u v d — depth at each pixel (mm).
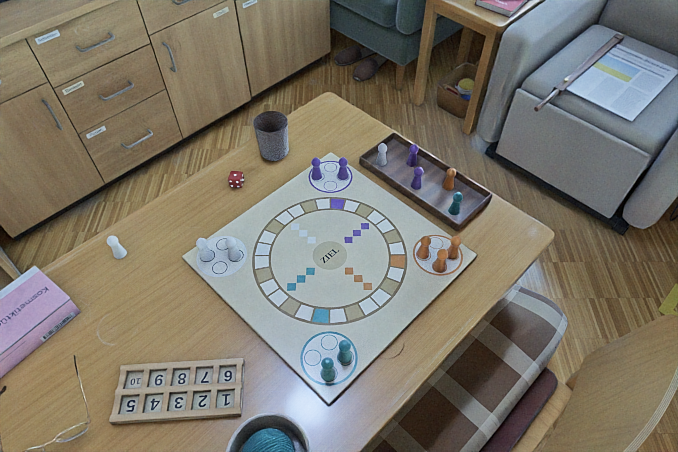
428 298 988
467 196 1159
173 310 985
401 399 879
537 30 1812
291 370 911
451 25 2522
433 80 2640
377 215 1116
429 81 2635
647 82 1851
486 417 1069
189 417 848
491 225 1114
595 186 1901
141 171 2236
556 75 1893
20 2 1613
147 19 1803
